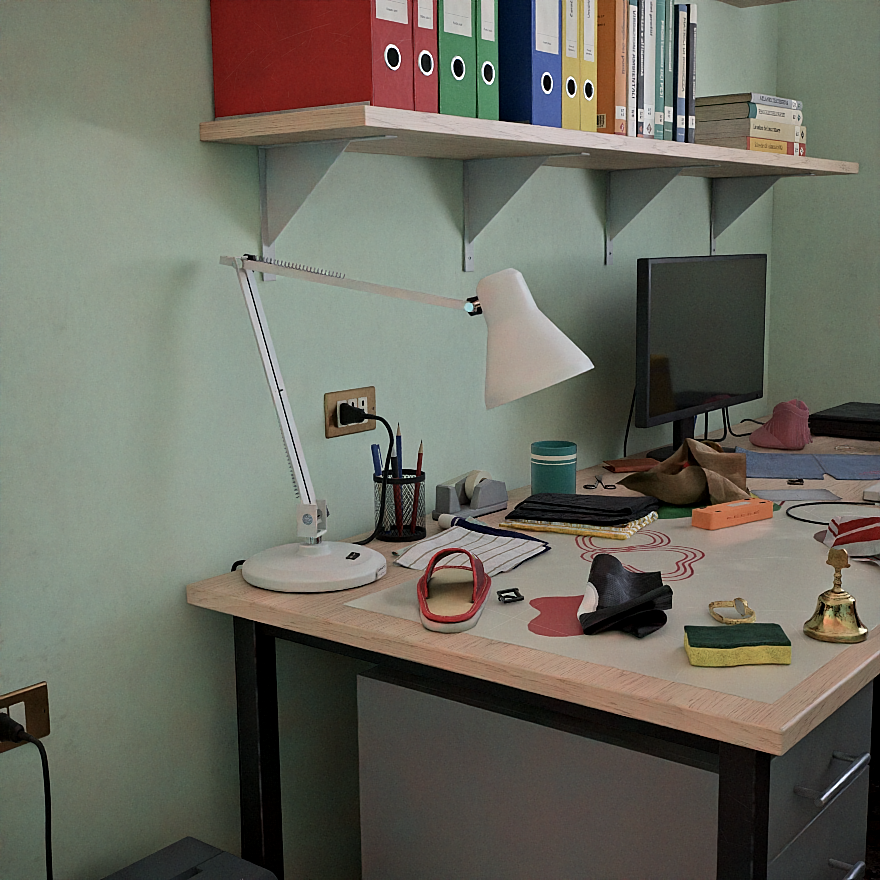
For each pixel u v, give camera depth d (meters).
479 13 1.635
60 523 1.537
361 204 1.924
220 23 1.629
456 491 2.066
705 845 1.396
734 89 2.926
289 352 1.828
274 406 1.663
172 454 1.669
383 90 1.501
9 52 1.424
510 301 1.523
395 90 1.518
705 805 1.389
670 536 1.886
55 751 1.561
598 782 1.476
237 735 1.814
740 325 2.600
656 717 1.226
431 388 2.106
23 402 1.480
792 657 1.336
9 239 1.446
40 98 1.461
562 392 2.440
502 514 2.058
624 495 2.196
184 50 1.624
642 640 1.400
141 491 1.633
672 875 1.429
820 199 3.082
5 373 1.457
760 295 2.667
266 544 1.826
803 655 1.342
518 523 1.956
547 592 1.596
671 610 1.511
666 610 1.511
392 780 1.692
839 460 2.485
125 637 1.633
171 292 1.643
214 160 1.681
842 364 3.105
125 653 1.636
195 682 1.739
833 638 1.380
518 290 1.528
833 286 3.092
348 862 2.043
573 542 1.858
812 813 1.532
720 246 2.942
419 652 1.412
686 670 1.301
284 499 1.847
